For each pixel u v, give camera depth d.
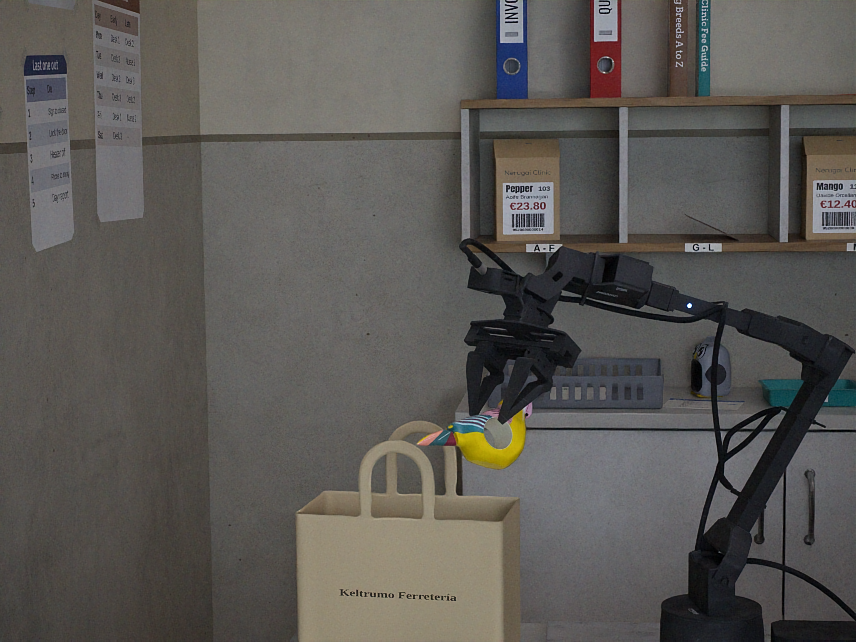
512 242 3.505
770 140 3.628
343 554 2.224
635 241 3.492
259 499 3.866
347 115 3.751
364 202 3.768
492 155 3.593
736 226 3.688
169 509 3.530
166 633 3.508
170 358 3.537
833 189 3.476
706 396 3.582
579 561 3.459
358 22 3.727
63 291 2.856
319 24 3.736
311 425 3.835
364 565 2.220
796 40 3.634
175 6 3.577
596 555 3.454
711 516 3.420
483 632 2.197
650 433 3.415
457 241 3.755
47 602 2.777
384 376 3.805
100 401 3.060
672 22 3.446
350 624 2.233
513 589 2.274
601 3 3.403
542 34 3.688
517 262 3.746
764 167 3.669
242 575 3.890
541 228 3.552
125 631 3.216
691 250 3.437
